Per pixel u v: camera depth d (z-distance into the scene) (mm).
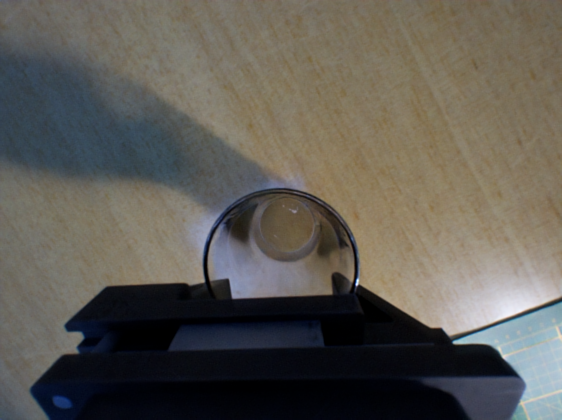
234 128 202
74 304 233
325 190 202
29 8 202
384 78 188
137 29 198
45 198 222
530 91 182
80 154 215
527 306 201
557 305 197
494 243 197
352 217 203
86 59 204
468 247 199
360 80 190
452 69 184
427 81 186
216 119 202
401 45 184
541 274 197
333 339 65
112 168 214
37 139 216
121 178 214
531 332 201
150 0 194
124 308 70
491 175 191
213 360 52
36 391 52
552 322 199
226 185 208
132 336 73
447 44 182
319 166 200
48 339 240
